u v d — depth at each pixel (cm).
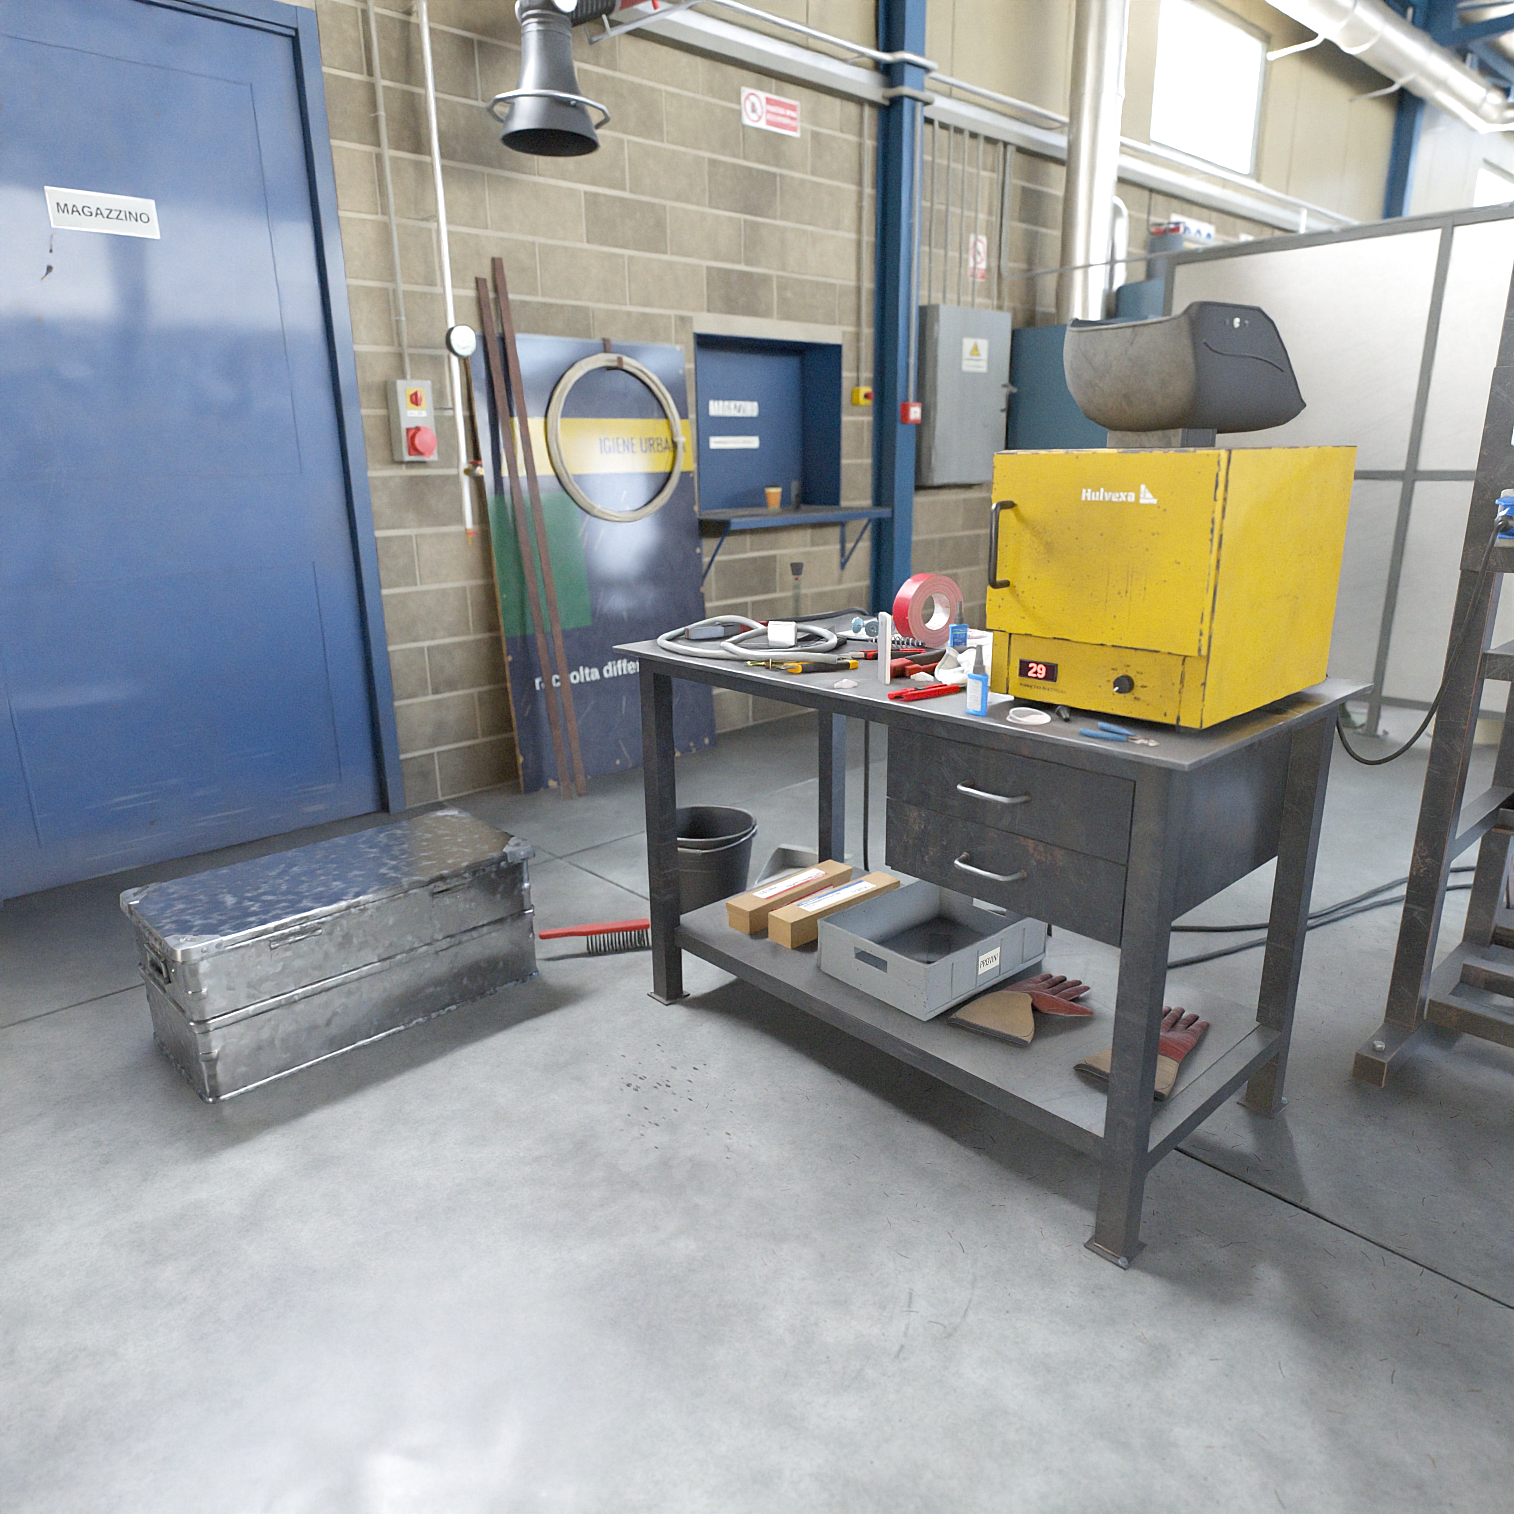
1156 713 155.2
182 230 311.7
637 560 430.4
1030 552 162.2
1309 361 463.8
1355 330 448.6
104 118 294.0
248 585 343.4
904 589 221.6
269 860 249.4
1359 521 462.1
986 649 194.1
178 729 337.6
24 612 303.8
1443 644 448.2
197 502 328.6
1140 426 159.3
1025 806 166.2
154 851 339.9
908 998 208.6
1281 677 167.1
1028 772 164.5
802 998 219.8
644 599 434.9
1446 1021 224.8
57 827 320.1
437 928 243.5
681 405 436.8
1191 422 154.8
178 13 300.7
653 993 255.3
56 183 289.6
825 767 278.4
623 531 424.3
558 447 396.5
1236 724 159.7
